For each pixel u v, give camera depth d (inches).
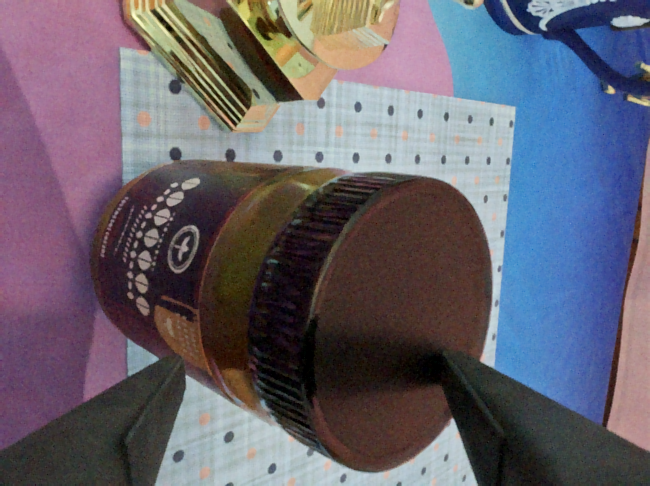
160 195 6.74
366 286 4.83
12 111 7.26
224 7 7.21
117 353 8.69
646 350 23.58
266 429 10.91
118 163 8.30
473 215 5.77
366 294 4.85
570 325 20.35
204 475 10.05
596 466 3.45
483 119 14.56
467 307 5.99
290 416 4.80
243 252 5.17
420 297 5.39
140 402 4.58
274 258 4.82
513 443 3.92
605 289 22.19
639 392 23.86
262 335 4.74
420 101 12.73
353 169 11.56
